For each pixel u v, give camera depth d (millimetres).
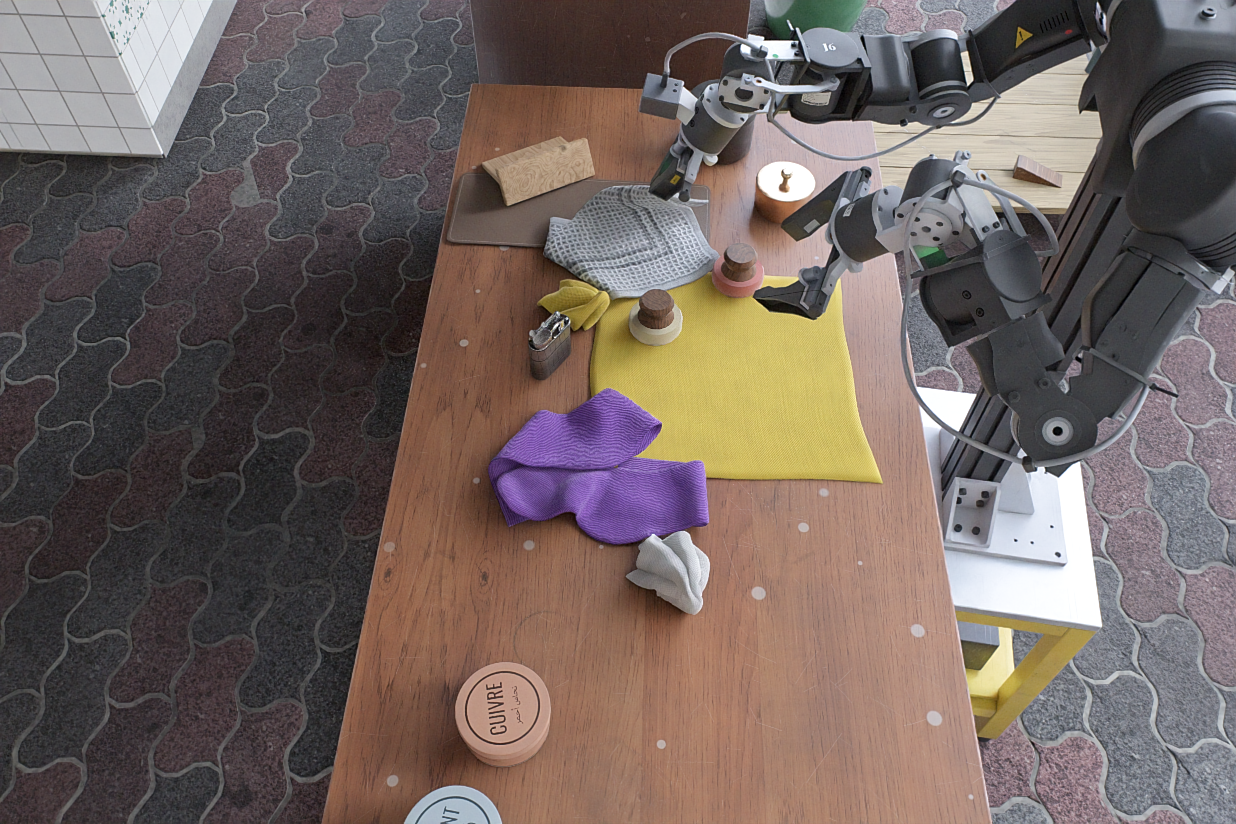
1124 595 1894
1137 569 1926
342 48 2870
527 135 1425
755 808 892
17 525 1960
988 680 1636
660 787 901
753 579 1022
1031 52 1041
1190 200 776
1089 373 817
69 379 2170
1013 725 1748
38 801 1661
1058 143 2445
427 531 1051
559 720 936
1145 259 813
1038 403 822
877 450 1116
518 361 1185
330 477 2032
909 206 855
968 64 2627
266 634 1833
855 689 956
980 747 1725
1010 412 1262
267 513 1980
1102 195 982
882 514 1068
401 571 1024
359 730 929
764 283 1260
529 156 1326
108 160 2585
